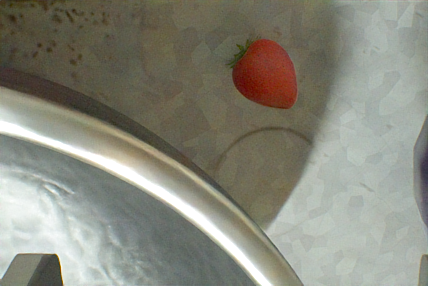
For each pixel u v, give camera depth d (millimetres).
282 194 312
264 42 270
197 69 285
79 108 154
